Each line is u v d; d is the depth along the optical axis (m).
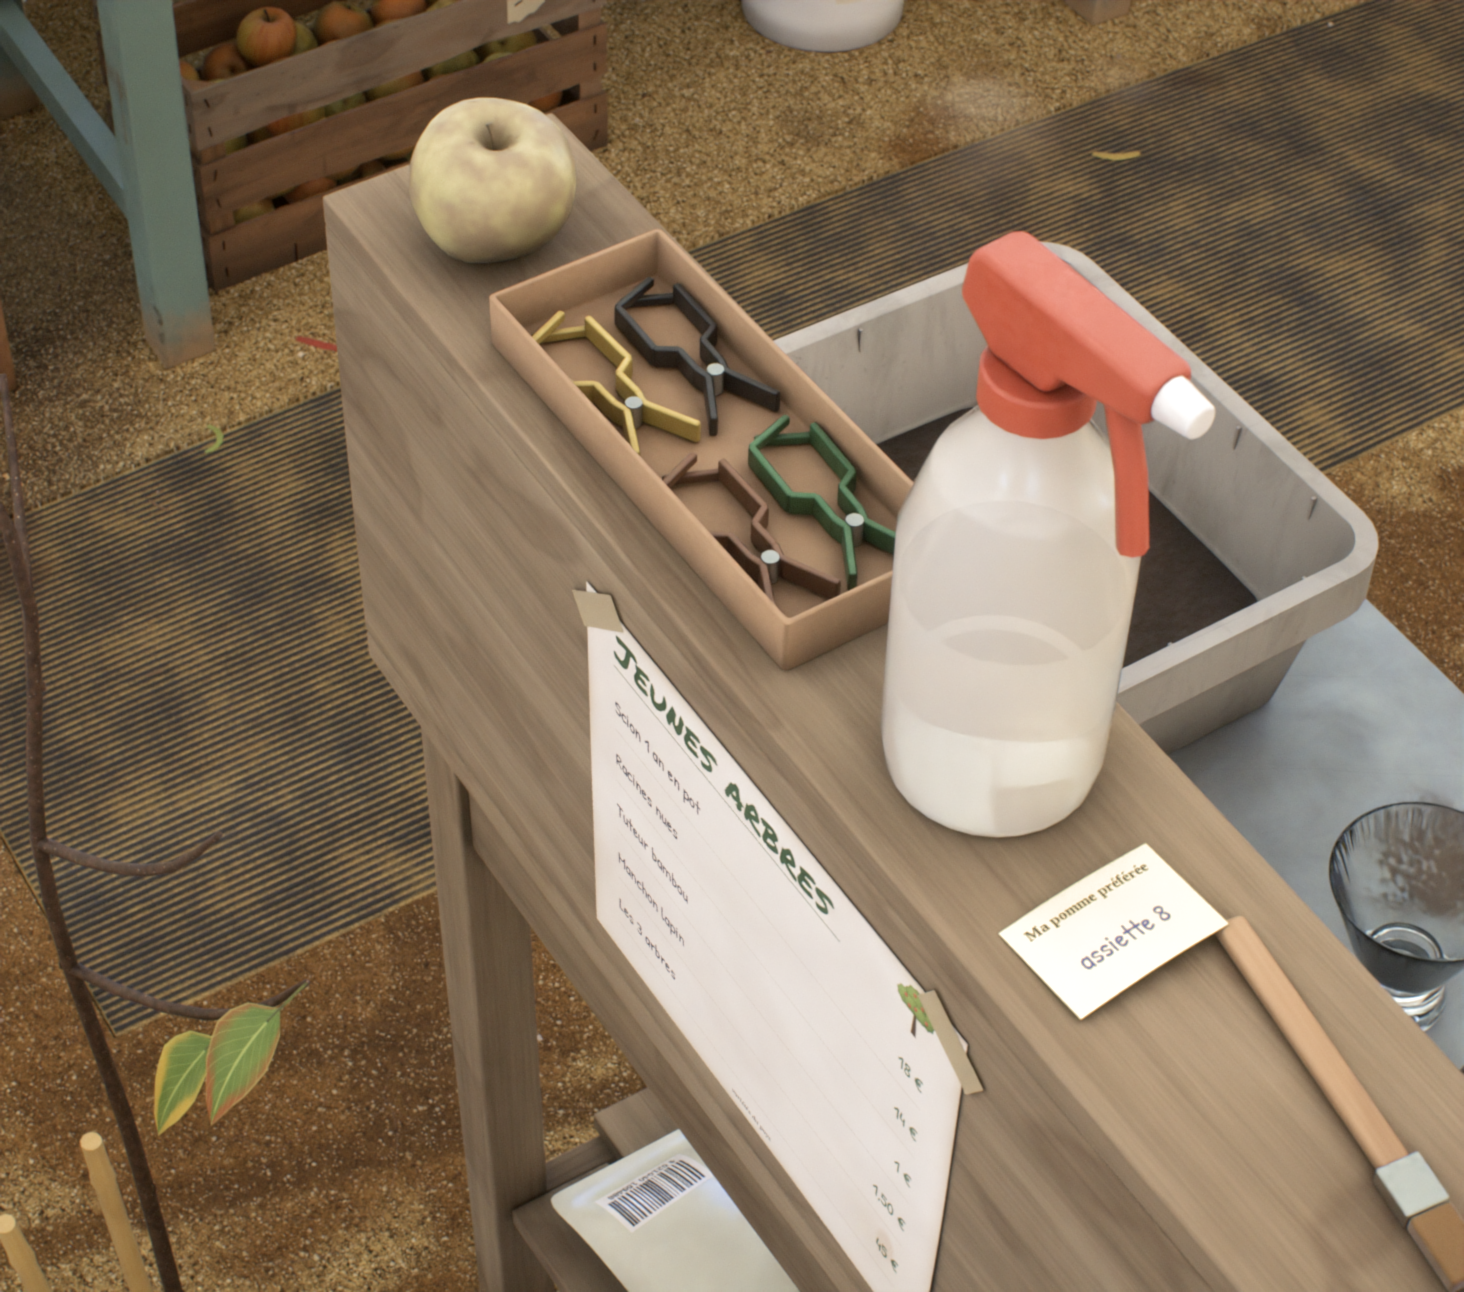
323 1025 2.436
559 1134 2.366
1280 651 1.532
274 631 2.751
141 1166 1.679
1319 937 1.121
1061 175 3.270
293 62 2.949
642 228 1.415
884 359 1.682
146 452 2.920
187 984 2.464
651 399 1.324
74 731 2.661
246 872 2.548
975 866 1.143
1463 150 3.333
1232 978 1.107
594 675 1.345
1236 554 1.641
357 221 1.416
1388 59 3.454
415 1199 2.318
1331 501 1.563
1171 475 1.673
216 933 2.503
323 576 2.804
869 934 1.178
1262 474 1.603
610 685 1.331
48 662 2.717
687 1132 1.593
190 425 2.949
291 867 2.553
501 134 1.362
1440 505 2.906
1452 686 1.647
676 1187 2.001
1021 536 1.038
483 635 1.472
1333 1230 1.027
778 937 1.270
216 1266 2.266
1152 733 1.560
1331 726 1.623
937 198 3.234
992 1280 1.212
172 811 2.594
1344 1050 1.083
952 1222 1.226
